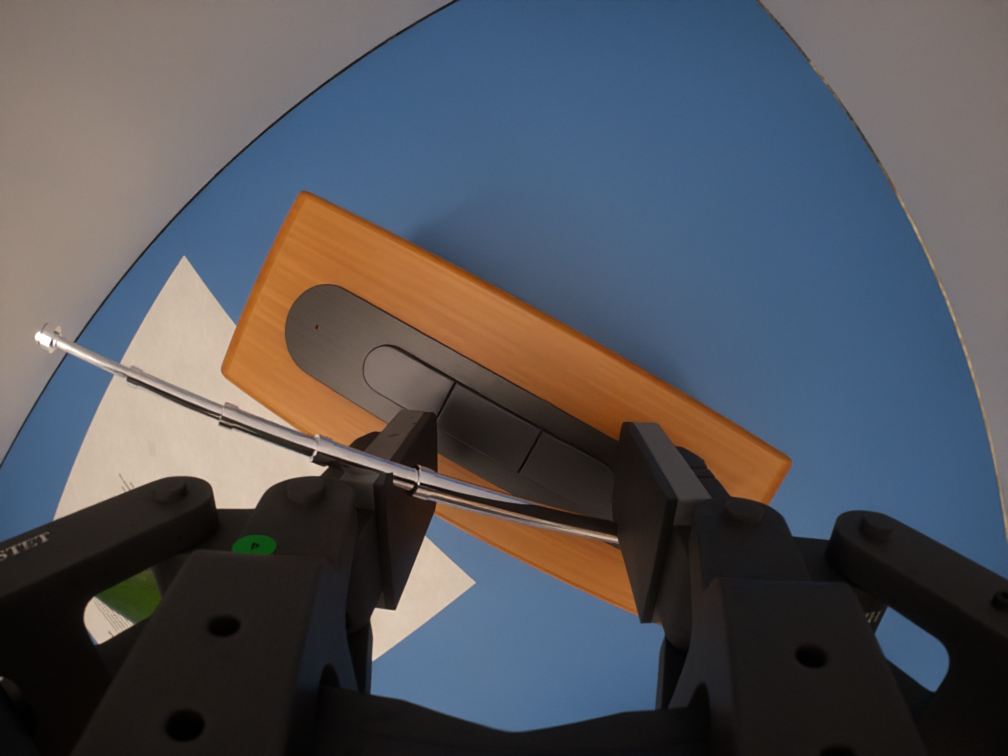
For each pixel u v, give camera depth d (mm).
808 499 209
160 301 230
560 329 114
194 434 234
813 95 193
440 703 234
